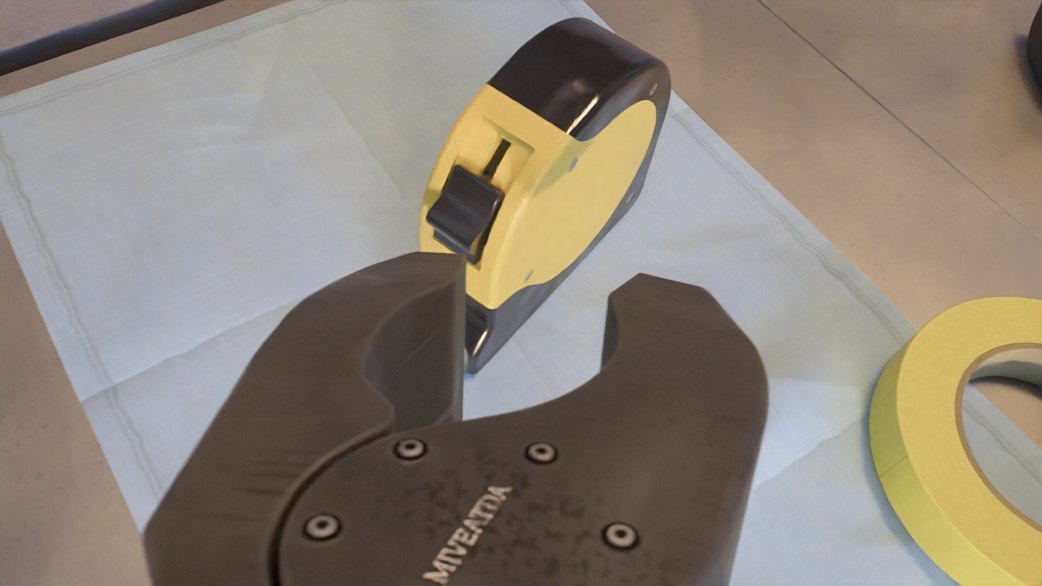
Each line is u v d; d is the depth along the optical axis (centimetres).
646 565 9.1
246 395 11.5
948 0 48.1
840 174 40.3
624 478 10.4
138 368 32.0
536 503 9.9
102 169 37.0
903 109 43.0
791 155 40.7
